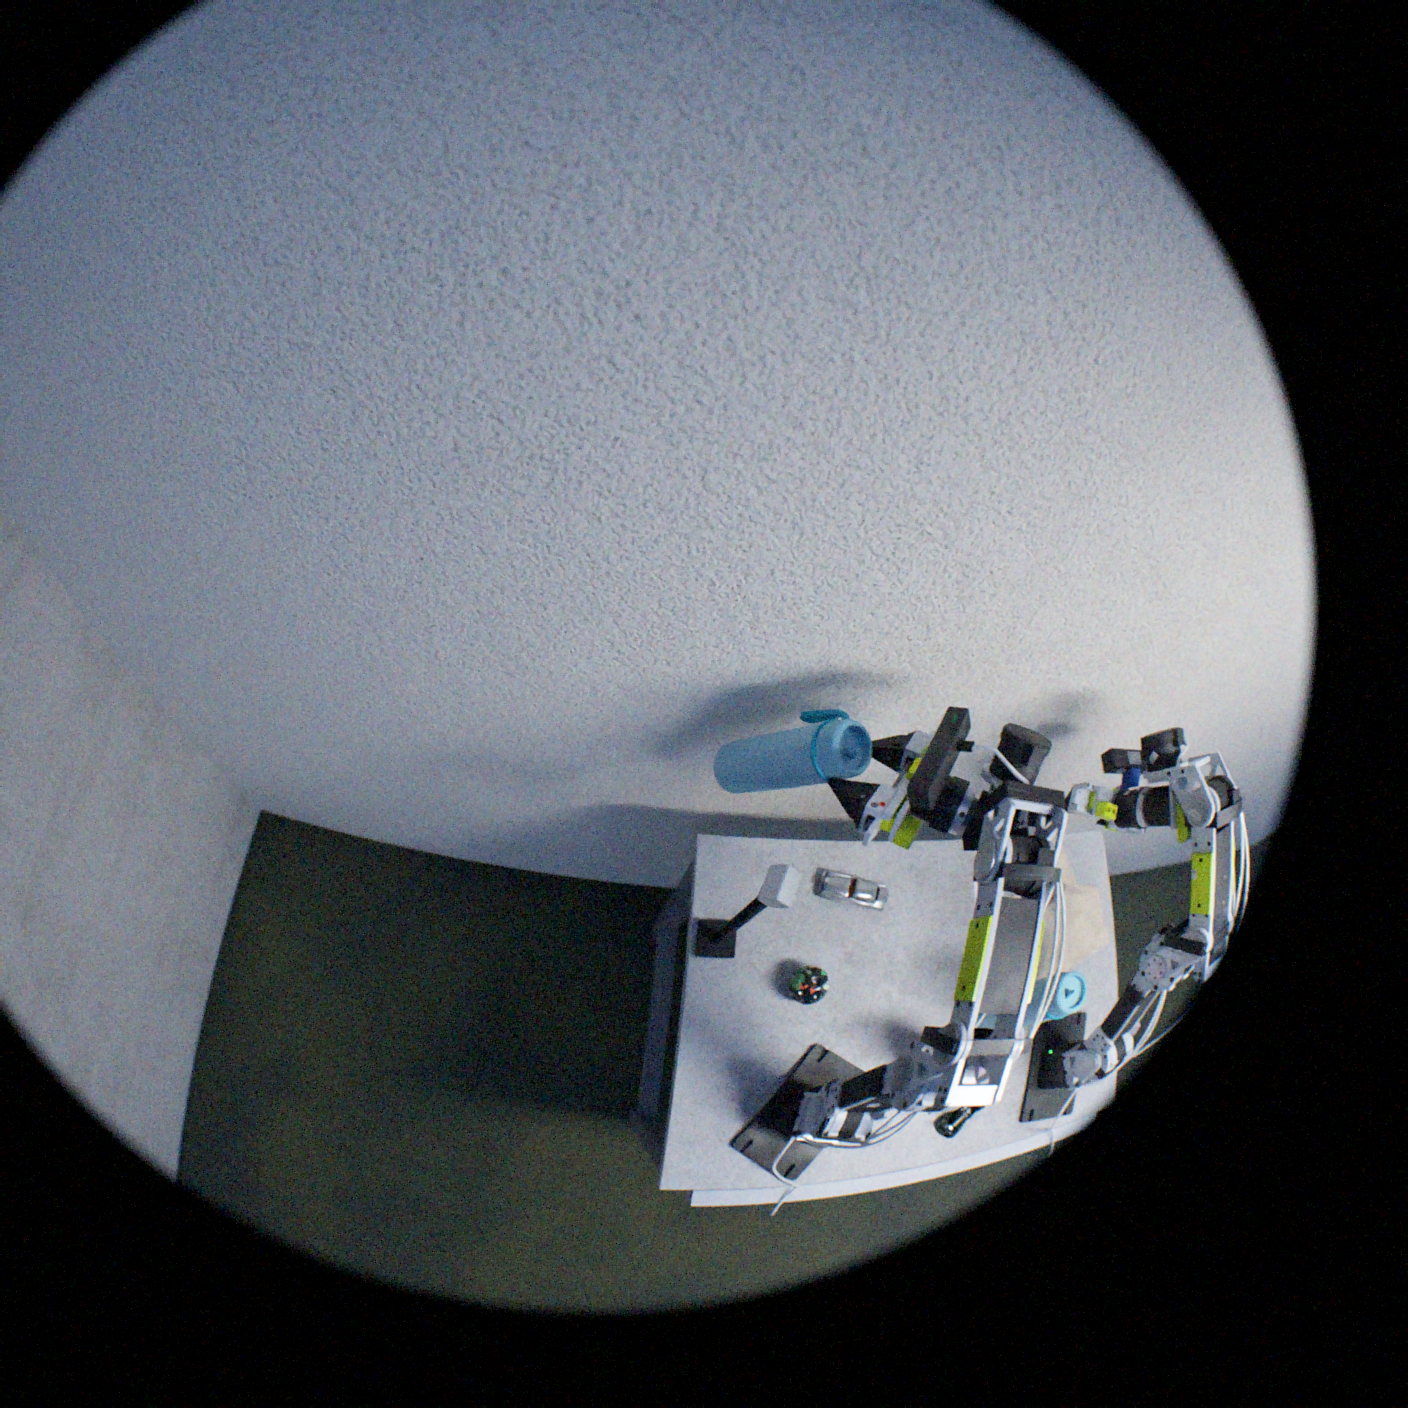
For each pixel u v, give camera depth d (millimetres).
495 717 995
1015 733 542
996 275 373
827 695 833
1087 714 802
